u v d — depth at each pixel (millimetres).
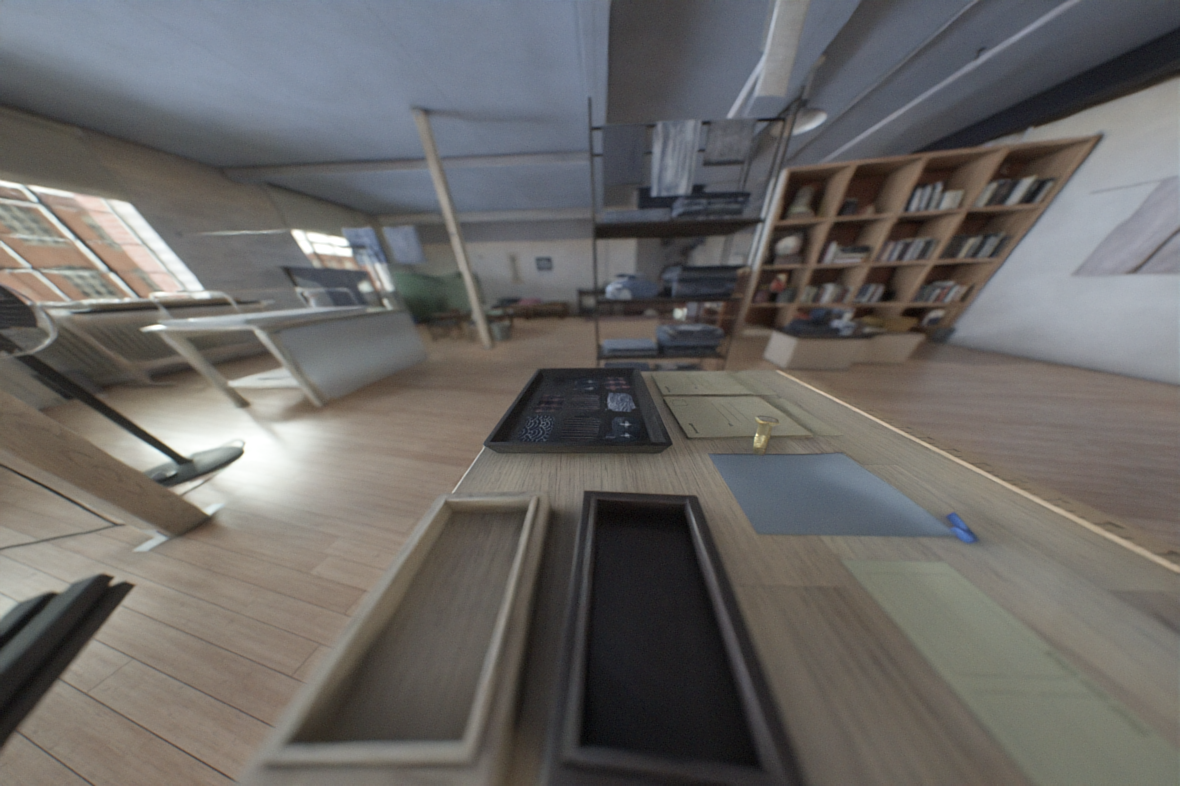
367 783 94
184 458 1182
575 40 1559
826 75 1881
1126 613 156
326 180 3465
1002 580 174
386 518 913
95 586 166
